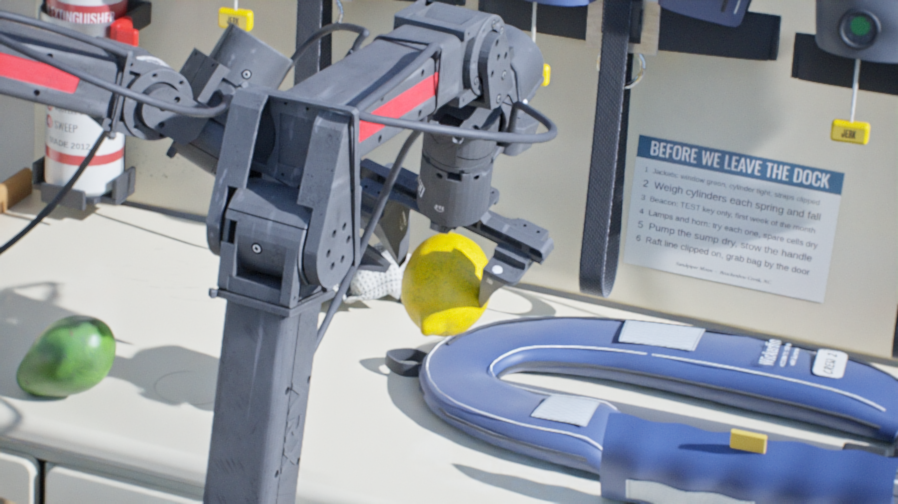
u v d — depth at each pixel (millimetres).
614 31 2035
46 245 2235
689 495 1789
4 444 1936
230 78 1790
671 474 1783
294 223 1437
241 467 1495
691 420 1991
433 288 1800
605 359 2035
